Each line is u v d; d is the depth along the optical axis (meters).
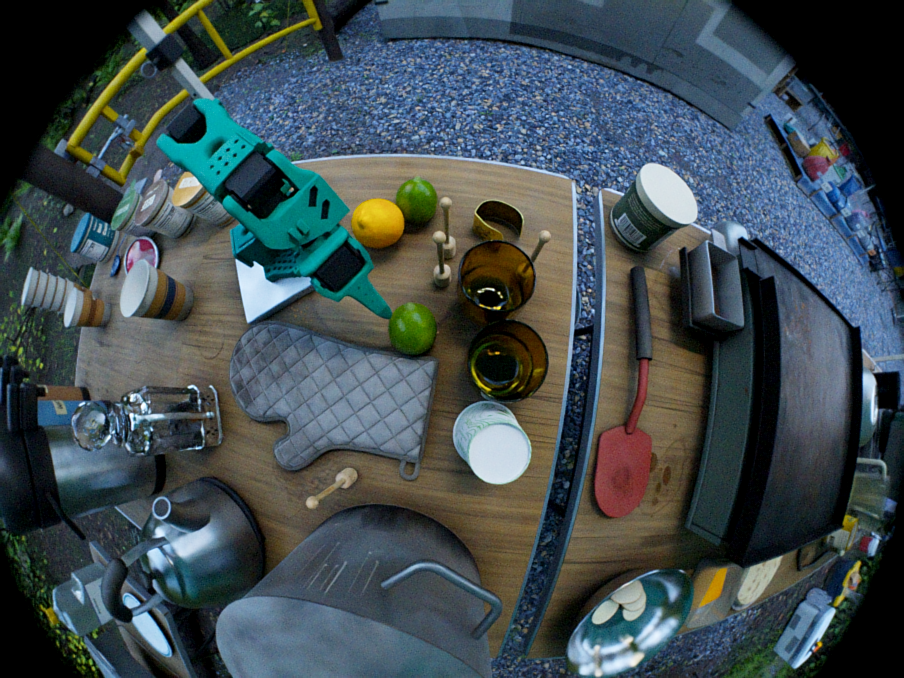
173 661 0.341
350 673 0.117
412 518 0.290
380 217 0.281
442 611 0.166
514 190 0.350
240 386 0.326
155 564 0.193
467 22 1.020
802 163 0.846
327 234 0.195
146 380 0.367
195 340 0.363
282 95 1.222
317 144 1.175
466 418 0.302
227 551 0.266
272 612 0.128
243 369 0.327
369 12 1.270
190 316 0.365
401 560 0.206
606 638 0.299
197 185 0.265
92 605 0.243
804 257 1.001
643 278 0.313
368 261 0.206
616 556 0.322
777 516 0.193
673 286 0.334
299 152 1.177
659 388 0.330
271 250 0.308
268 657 0.120
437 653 0.125
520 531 0.331
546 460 0.333
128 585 0.355
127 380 0.370
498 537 0.331
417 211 0.311
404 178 0.358
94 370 0.381
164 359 0.365
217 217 0.337
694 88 0.920
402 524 0.270
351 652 0.122
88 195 0.309
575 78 1.142
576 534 0.327
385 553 0.210
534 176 0.350
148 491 0.319
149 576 0.181
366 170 0.361
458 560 0.257
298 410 0.321
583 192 1.104
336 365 0.321
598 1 0.601
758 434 0.203
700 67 0.716
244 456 0.350
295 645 0.122
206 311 0.364
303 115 1.194
